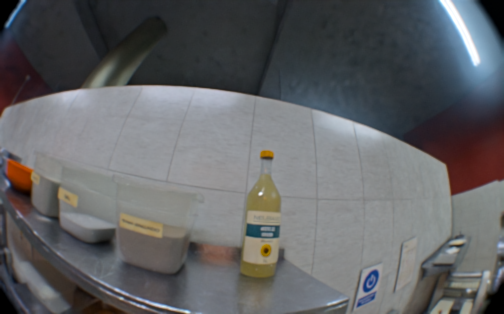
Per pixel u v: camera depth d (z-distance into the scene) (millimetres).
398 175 635
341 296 152
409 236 524
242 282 228
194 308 125
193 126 524
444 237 586
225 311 130
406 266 450
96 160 413
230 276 251
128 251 188
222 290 188
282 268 315
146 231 195
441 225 615
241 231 438
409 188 628
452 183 1421
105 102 492
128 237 195
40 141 341
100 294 89
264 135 557
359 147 629
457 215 620
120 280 127
